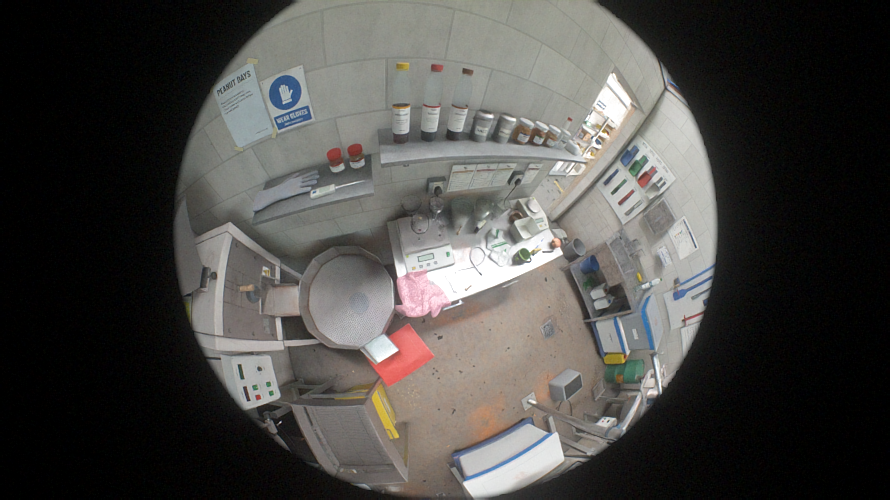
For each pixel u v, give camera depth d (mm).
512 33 335
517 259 1051
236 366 185
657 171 869
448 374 1313
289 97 311
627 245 1393
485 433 935
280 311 640
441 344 1474
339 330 892
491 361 1425
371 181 587
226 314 267
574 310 1820
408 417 993
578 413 968
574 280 2070
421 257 938
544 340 1583
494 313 1714
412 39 323
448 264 981
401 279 918
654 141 802
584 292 1769
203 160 199
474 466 505
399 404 1064
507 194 1352
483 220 1140
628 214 1362
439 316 1625
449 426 978
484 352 1474
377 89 443
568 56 405
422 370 1304
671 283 775
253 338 372
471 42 366
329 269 1059
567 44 348
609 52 319
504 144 656
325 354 1177
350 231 1086
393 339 1159
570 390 1048
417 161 516
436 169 888
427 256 948
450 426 979
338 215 911
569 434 779
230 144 271
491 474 365
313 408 501
